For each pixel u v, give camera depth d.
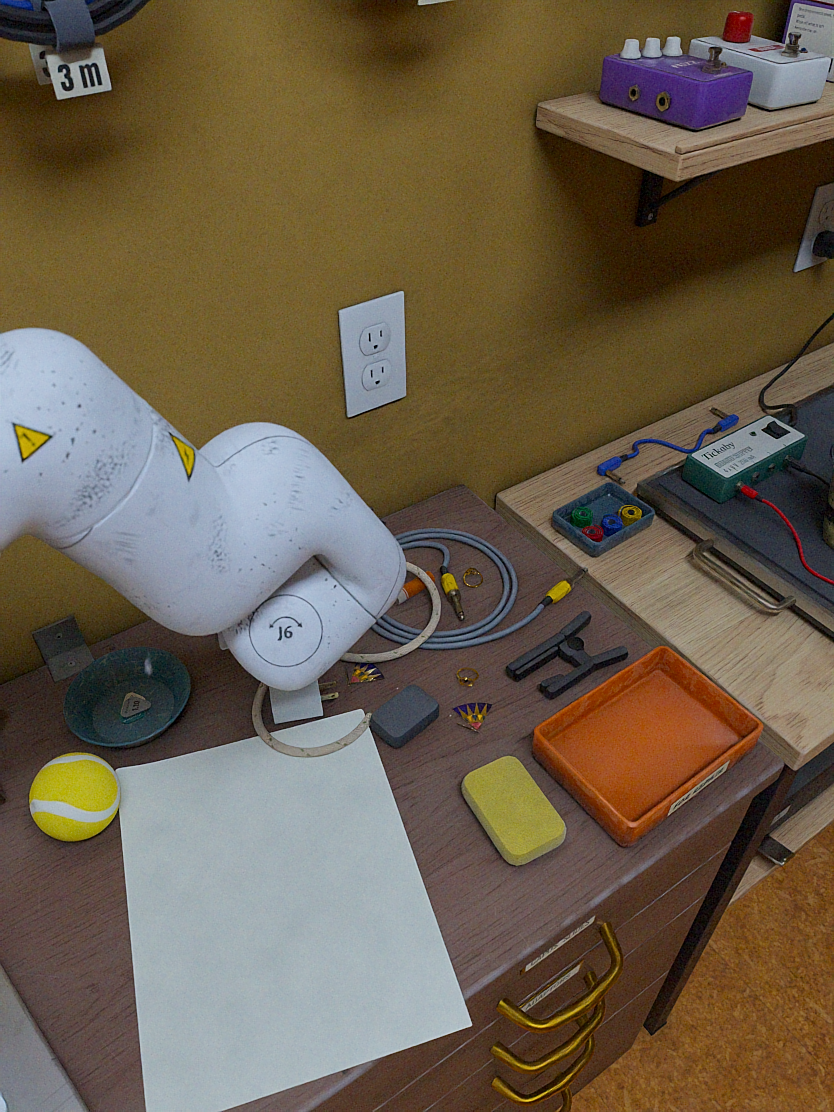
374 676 0.794
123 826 0.684
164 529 0.390
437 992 0.590
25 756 0.735
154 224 0.641
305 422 0.832
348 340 0.799
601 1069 1.171
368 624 0.535
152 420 0.384
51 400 0.330
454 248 0.814
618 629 0.836
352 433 0.875
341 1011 0.581
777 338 1.235
